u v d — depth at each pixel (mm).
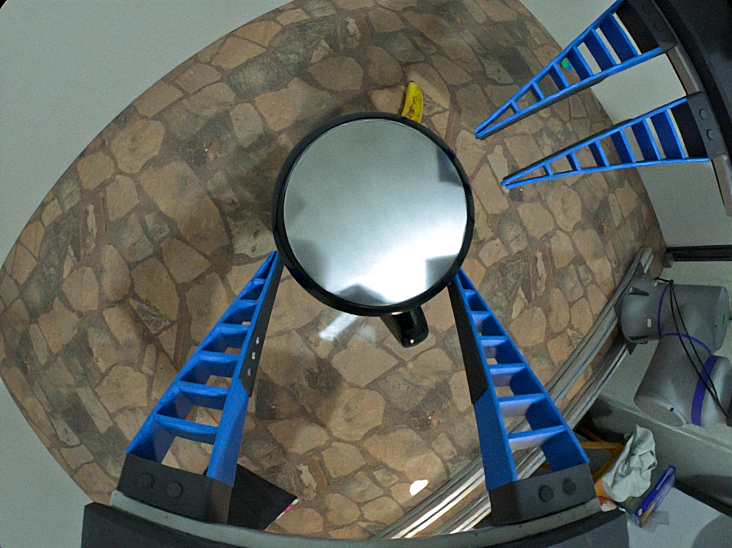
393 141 109
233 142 489
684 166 540
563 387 605
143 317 464
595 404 1427
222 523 57
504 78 599
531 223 616
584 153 655
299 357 525
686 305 452
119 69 342
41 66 194
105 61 301
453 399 588
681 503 616
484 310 118
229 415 75
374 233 112
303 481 531
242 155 494
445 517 602
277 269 127
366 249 113
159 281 470
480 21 587
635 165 88
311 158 105
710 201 508
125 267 454
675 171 580
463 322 114
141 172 454
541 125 622
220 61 473
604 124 678
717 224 516
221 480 64
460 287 125
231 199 494
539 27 630
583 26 528
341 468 546
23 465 292
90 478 423
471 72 581
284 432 522
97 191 433
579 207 649
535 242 619
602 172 671
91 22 213
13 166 268
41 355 403
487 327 116
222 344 102
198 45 444
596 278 667
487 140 589
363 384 550
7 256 372
